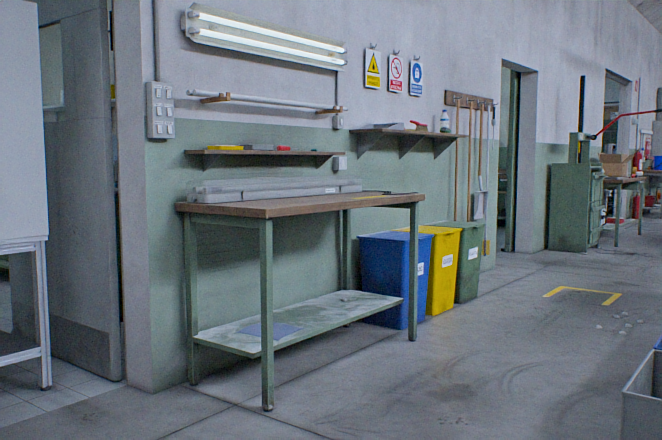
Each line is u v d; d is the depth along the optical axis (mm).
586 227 6972
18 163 2666
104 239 2895
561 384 2944
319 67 3641
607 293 4939
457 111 5049
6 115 2611
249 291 3285
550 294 4899
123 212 2833
